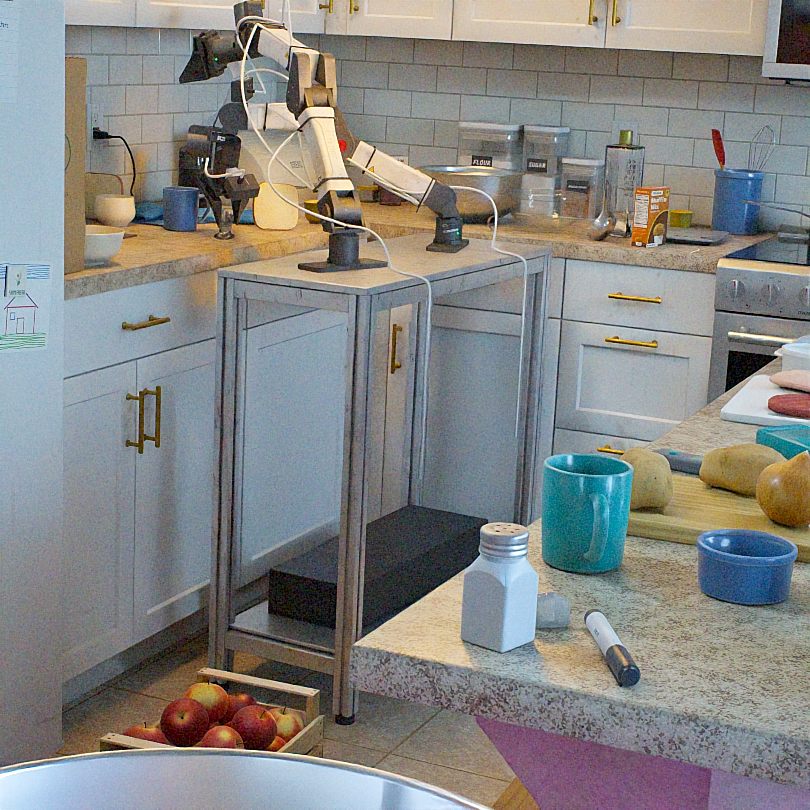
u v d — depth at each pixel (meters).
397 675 1.367
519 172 4.480
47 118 2.805
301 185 4.653
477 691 1.339
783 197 4.498
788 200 4.494
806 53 4.016
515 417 3.932
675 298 4.025
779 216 4.511
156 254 3.557
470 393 4.300
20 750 2.972
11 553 2.873
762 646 1.419
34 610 2.955
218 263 3.660
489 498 4.329
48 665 3.015
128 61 4.359
